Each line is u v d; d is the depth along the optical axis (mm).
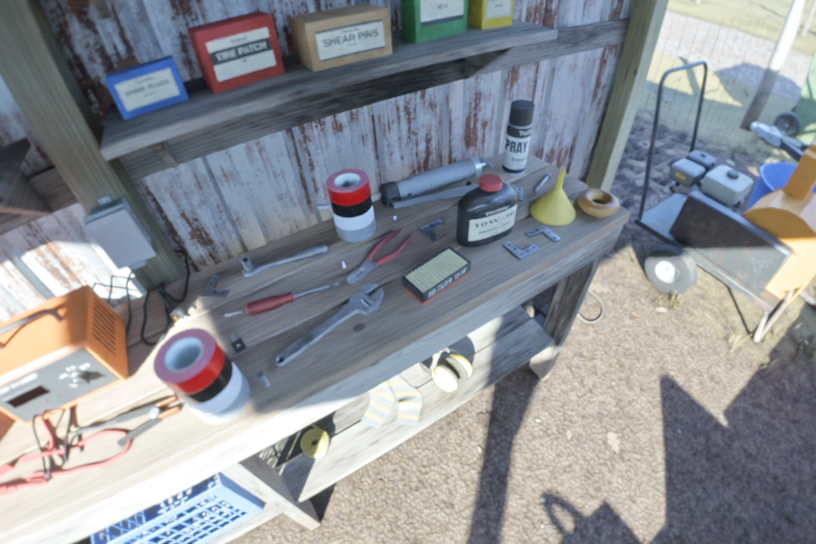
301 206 1043
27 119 520
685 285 1693
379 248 873
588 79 1363
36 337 564
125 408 618
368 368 701
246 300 789
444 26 743
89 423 601
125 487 541
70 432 589
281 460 1094
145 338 731
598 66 1331
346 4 783
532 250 842
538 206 922
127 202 689
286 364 673
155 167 761
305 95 601
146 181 785
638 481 1238
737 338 1611
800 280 1354
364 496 1276
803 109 2774
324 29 601
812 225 1274
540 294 1884
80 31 563
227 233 987
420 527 1195
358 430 1152
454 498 1255
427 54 674
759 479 1173
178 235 900
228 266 867
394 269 830
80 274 815
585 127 1518
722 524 1093
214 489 792
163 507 995
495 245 866
